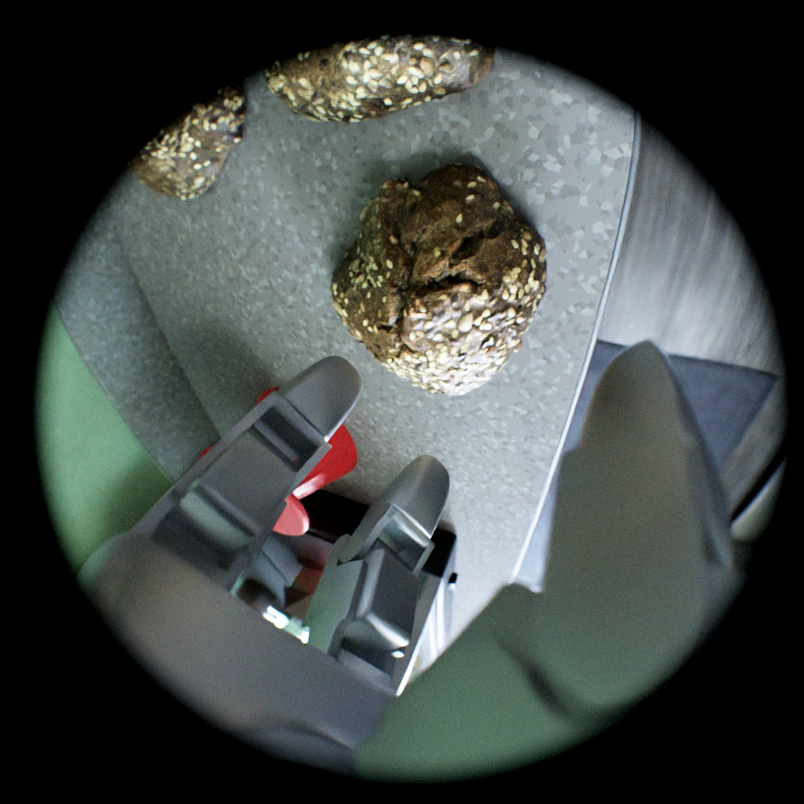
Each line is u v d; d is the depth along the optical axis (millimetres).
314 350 251
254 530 75
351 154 152
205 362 324
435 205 134
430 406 241
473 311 143
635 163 113
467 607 467
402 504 122
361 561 104
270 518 81
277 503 83
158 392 330
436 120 130
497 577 370
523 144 125
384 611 92
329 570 112
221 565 79
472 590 420
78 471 277
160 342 321
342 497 385
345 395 115
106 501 309
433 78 104
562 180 128
